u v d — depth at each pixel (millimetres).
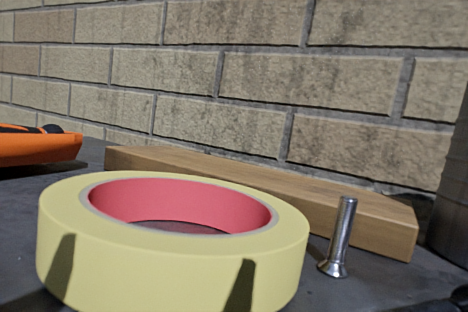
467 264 165
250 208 155
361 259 160
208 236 95
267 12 371
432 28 289
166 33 453
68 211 98
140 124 491
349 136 332
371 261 159
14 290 94
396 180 312
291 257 100
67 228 86
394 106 309
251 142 393
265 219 140
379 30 311
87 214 98
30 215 151
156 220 170
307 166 357
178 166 231
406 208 199
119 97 512
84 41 550
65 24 575
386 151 315
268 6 370
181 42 440
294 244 100
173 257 80
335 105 338
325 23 338
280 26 364
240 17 390
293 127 363
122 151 258
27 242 124
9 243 121
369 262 158
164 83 460
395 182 312
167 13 449
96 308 84
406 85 302
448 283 147
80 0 548
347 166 335
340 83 333
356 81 325
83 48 552
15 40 668
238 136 402
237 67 396
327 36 337
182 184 169
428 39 291
